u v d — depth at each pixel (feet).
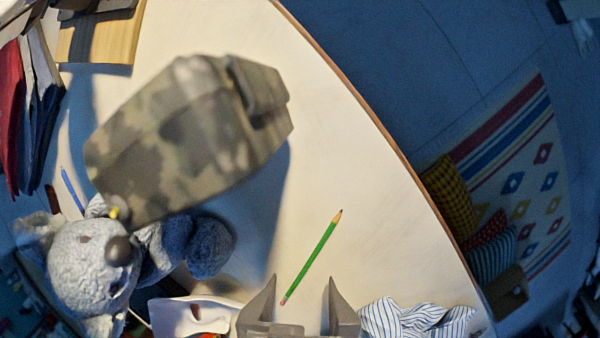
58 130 0.849
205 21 0.653
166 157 0.303
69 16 0.575
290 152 0.771
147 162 0.308
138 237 0.684
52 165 0.935
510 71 2.563
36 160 0.873
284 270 0.934
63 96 0.777
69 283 0.343
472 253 3.102
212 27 0.659
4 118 0.563
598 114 2.343
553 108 2.585
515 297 3.411
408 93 2.895
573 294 3.966
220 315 1.050
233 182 0.314
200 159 0.302
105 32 0.634
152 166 0.311
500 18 2.320
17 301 1.955
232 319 1.101
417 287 0.914
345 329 0.587
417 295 0.931
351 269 0.903
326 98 0.706
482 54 2.566
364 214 0.818
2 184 2.275
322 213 0.831
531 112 2.682
